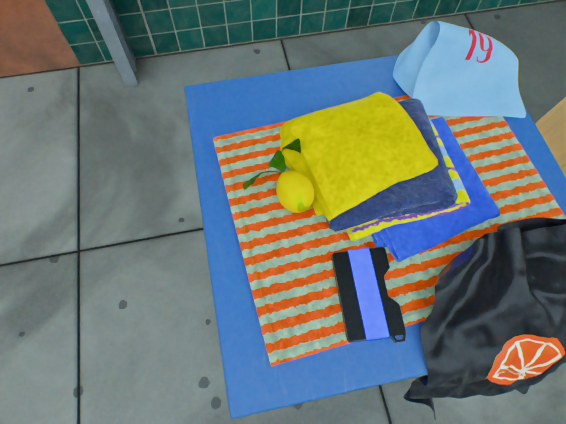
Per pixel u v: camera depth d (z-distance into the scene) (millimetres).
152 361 1318
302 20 1868
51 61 1789
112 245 1489
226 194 463
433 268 426
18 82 1795
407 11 1946
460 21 2003
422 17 1998
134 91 1785
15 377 1291
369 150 437
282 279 418
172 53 1889
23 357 1317
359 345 396
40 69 1814
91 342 1340
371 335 386
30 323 1362
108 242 1488
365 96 526
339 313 404
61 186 1581
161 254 1472
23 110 1732
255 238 436
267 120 507
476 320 384
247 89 528
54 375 1296
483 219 438
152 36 1781
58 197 1561
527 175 475
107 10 1462
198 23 1771
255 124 504
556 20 2017
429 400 499
